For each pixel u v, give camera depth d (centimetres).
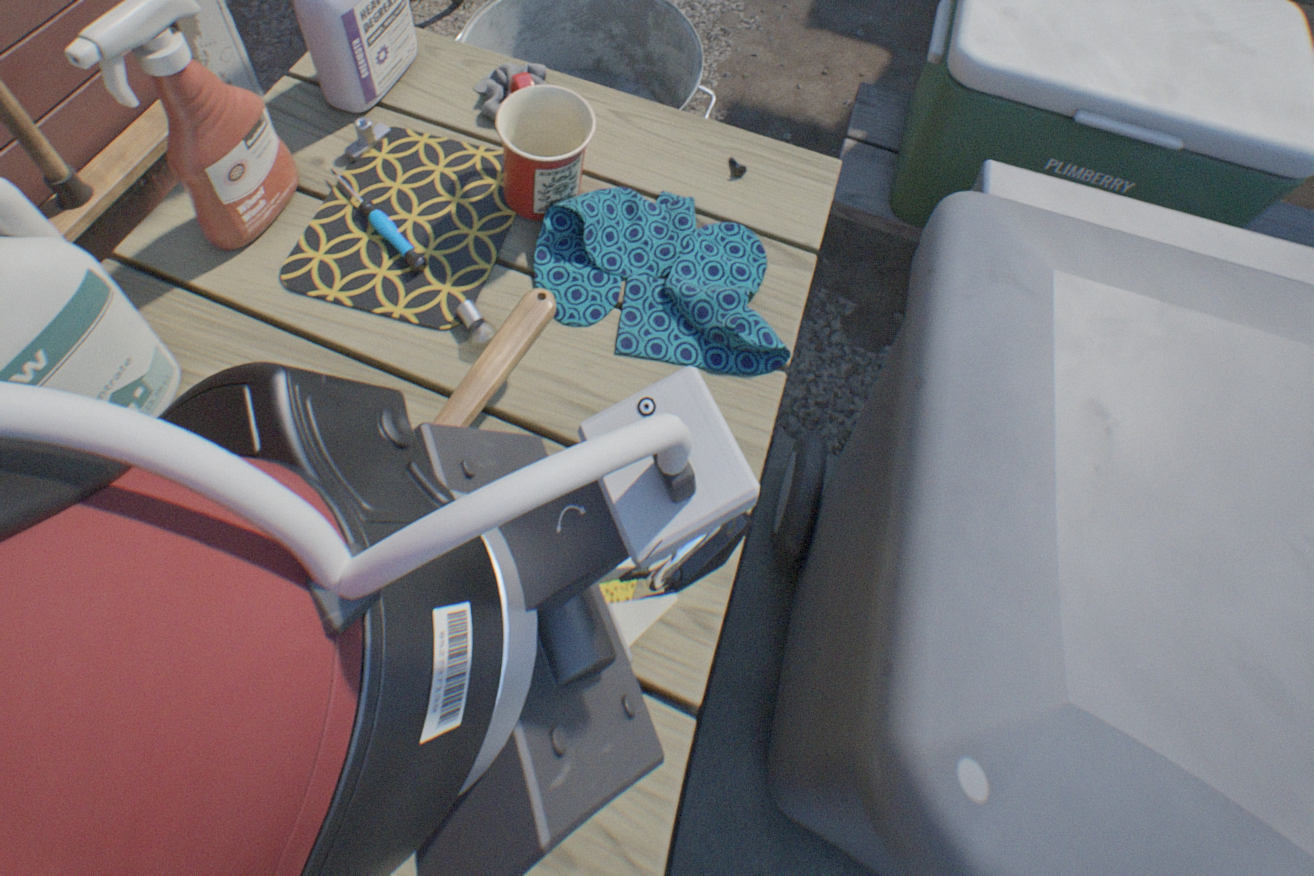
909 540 55.5
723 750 116.0
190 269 73.6
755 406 67.8
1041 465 57.0
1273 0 112.2
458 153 83.7
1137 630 50.7
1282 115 97.3
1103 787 46.6
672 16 184.9
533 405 66.9
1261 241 74.1
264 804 13.7
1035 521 54.5
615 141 86.4
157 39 59.4
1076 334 63.8
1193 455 58.0
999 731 47.4
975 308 66.0
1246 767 47.8
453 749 18.2
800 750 86.4
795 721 94.1
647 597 34.0
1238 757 48.0
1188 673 49.8
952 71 104.8
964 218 72.2
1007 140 107.7
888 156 135.8
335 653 15.3
